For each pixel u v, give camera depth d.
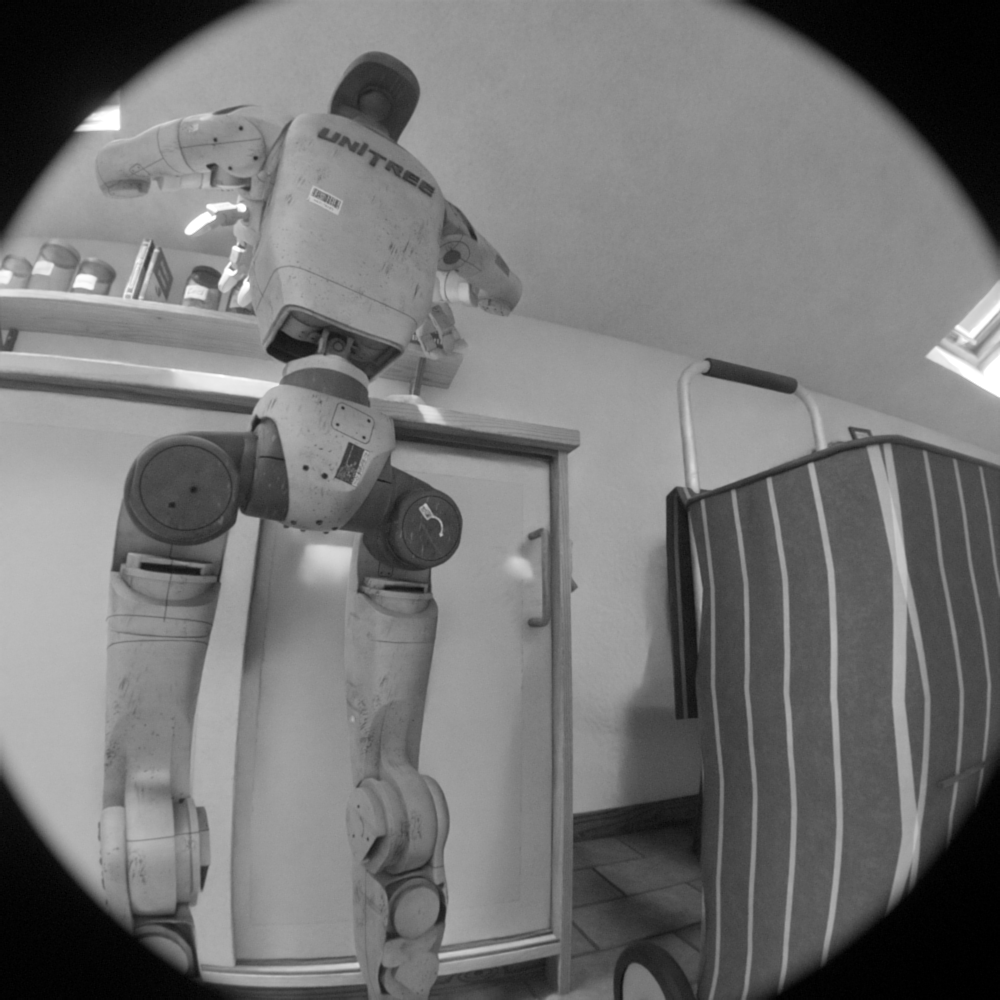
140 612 0.370
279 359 0.539
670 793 1.322
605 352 1.611
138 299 1.027
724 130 1.111
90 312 1.000
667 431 1.619
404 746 0.513
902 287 1.528
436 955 0.439
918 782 0.308
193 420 0.654
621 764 1.296
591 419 1.529
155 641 0.373
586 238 1.340
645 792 1.299
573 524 1.420
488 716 0.715
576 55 0.962
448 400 1.382
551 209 1.263
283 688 0.635
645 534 1.494
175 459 0.378
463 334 1.449
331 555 0.696
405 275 0.529
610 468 1.509
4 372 0.554
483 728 0.708
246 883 0.561
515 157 1.144
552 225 1.300
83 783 0.509
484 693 0.721
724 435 1.703
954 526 0.378
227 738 0.579
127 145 0.482
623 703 1.340
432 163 1.137
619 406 1.577
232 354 1.204
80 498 0.583
